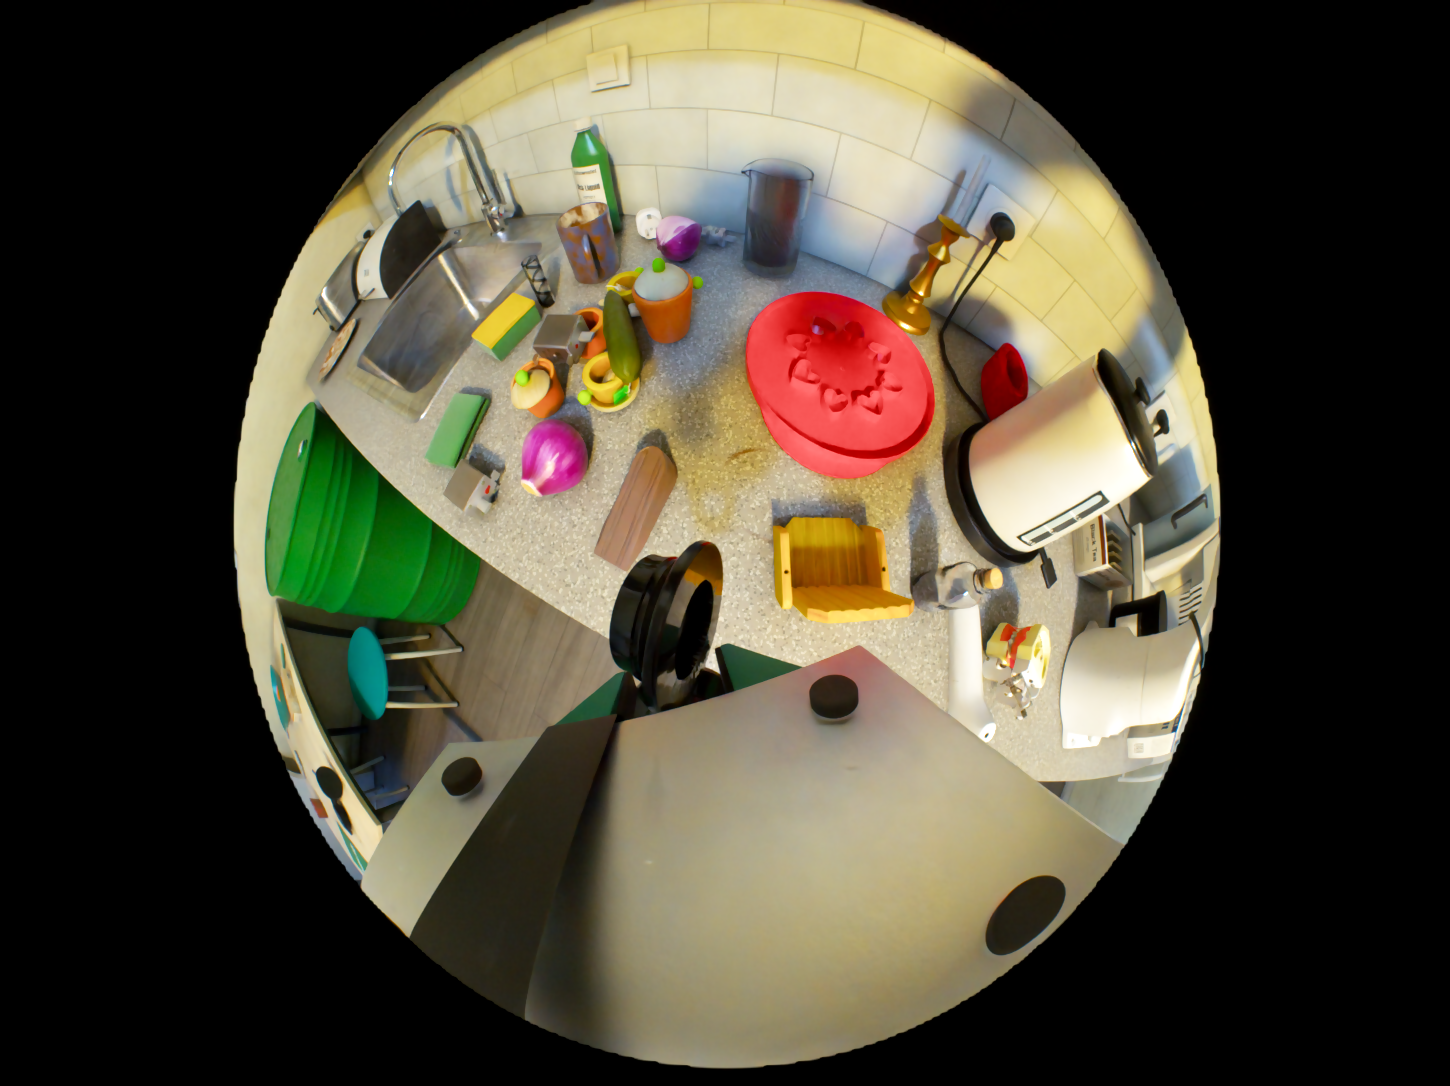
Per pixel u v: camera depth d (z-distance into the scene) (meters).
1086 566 0.281
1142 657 0.141
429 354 0.580
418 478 0.307
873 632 0.281
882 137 0.222
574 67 0.169
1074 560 0.307
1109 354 0.127
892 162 0.248
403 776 0.842
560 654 1.092
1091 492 0.165
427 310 0.524
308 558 0.367
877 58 0.113
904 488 0.323
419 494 0.302
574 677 1.073
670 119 0.279
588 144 0.282
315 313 0.317
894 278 0.403
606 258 0.370
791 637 0.278
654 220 0.398
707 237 0.412
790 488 0.317
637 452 0.323
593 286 0.397
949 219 0.251
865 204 0.321
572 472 0.282
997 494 0.260
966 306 0.374
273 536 0.278
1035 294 0.280
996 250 0.250
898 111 0.177
